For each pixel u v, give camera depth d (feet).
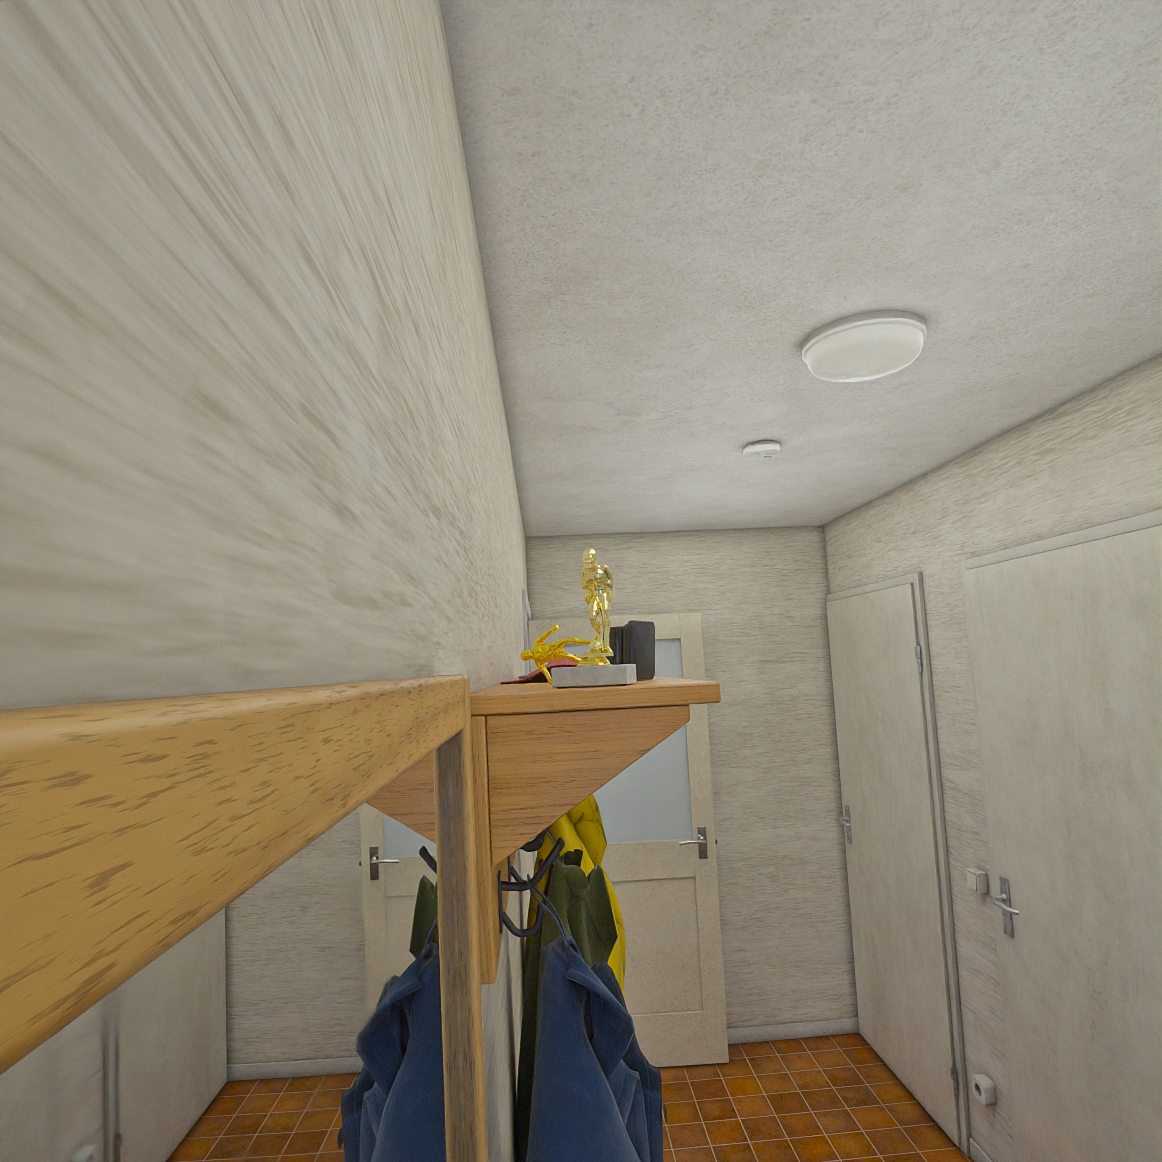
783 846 11.924
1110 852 6.156
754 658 12.222
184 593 0.510
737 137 3.041
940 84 2.790
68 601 0.383
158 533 0.478
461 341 2.609
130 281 0.454
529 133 2.961
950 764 8.833
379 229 1.237
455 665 2.035
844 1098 9.923
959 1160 8.548
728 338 4.985
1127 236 3.909
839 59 2.652
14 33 0.353
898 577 9.814
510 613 5.562
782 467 8.500
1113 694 6.064
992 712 7.766
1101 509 6.253
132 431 0.451
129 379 0.450
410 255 1.554
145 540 0.461
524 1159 3.450
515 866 4.662
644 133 2.993
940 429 7.298
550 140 3.008
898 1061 10.236
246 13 0.663
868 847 10.993
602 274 4.082
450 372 2.221
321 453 0.852
